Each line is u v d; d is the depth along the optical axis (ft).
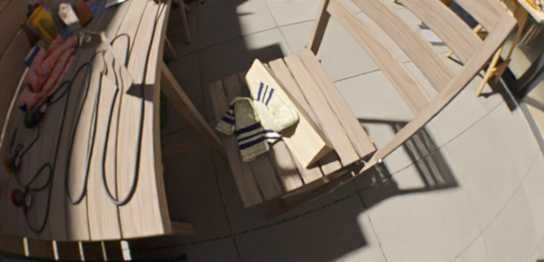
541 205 2.096
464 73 0.850
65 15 1.044
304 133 1.577
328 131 1.797
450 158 3.054
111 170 0.703
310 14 5.007
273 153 1.713
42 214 0.512
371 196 2.866
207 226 2.692
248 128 1.760
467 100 3.652
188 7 5.115
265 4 5.343
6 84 0.757
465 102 3.627
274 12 5.089
